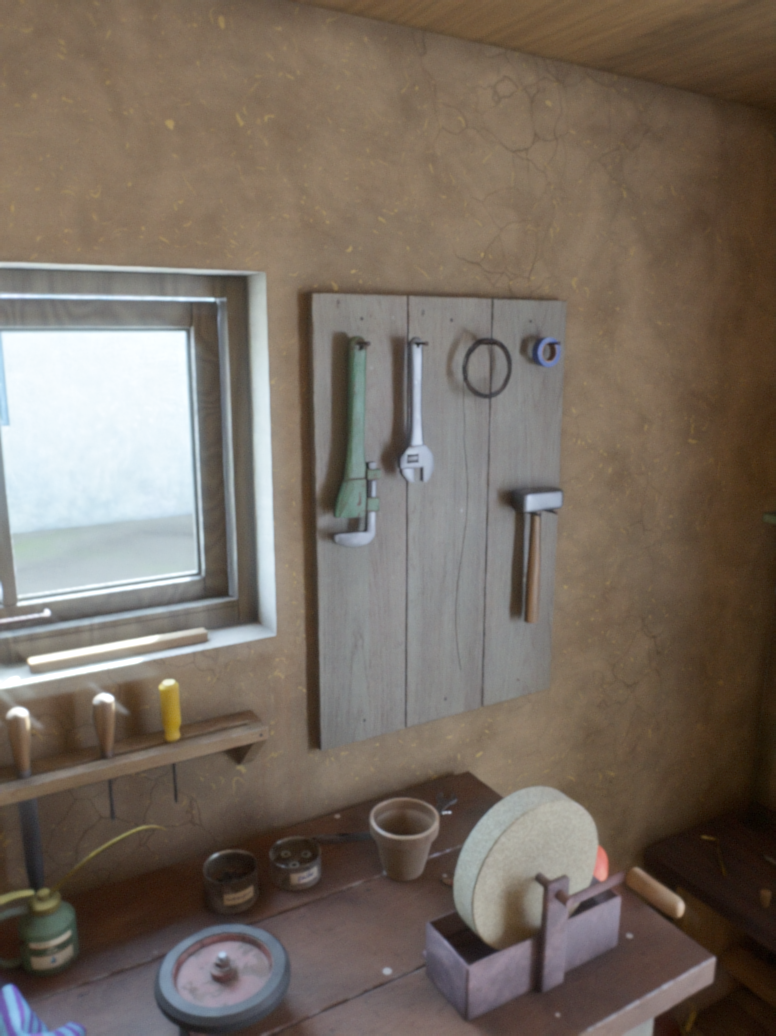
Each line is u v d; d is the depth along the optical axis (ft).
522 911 3.573
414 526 4.853
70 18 3.513
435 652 5.110
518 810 3.489
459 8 4.067
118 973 3.654
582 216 5.153
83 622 4.330
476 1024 3.387
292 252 4.234
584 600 5.806
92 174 3.681
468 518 5.048
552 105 4.884
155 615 4.499
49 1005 3.464
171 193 3.873
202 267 4.014
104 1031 3.336
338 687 4.789
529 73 4.761
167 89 3.774
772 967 7.279
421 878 4.330
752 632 6.925
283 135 4.095
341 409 4.465
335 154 4.253
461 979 3.385
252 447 4.595
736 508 6.493
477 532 5.104
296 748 4.801
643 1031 3.850
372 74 4.273
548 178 4.966
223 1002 3.201
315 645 4.711
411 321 4.586
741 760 7.203
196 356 4.460
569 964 3.668
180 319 4.379
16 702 3.938
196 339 4.442
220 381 4.592
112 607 4.481
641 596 6.107
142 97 3.726
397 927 3.963
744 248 5.988
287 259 4.228
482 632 5.277
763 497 6.650
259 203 4.098
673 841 6.694
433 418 4.781
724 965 6.744
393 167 4.433
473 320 4.797
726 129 5.672
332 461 4.496
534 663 5.566
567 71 4.894
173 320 4.361
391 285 4.559
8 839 4.034
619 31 4.355
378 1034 3.337
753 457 6.485
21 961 3.655
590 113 5.038
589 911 3.673
